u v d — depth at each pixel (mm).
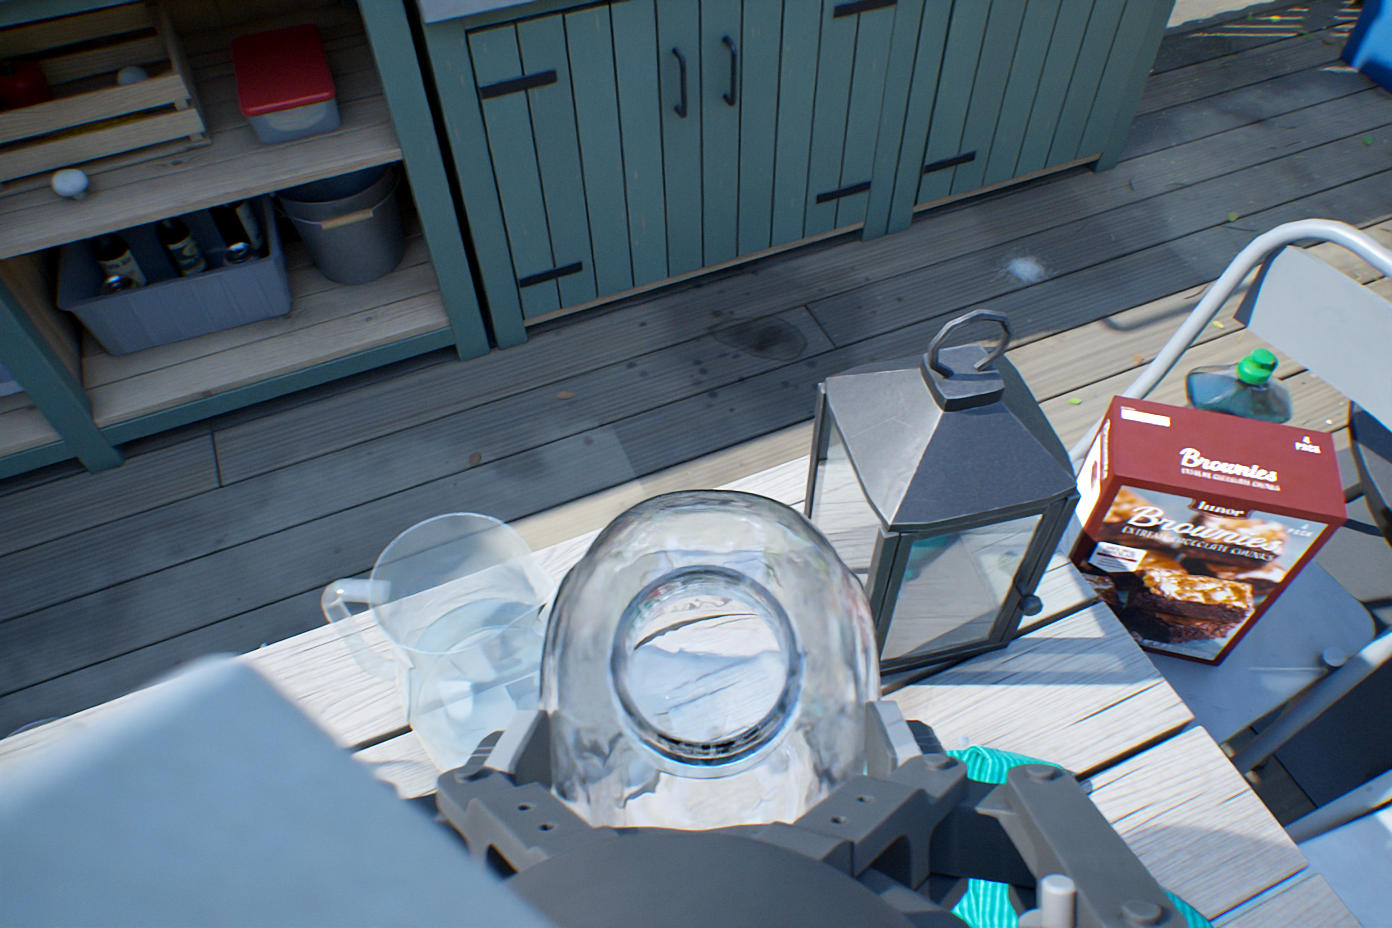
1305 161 2404
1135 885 143
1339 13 2868
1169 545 925
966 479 587
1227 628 1001
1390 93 2596
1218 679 1049
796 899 100
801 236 2112
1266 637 1080
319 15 1888
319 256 1908
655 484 1790
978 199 2314
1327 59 2706
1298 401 1907
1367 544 1689
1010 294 2104
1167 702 731
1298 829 1009
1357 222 2254
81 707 1522
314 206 1783
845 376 647
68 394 1671
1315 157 2415
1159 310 2071
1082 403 1907
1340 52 2729
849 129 1949
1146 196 2319
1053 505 606
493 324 1954
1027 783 179
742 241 2053
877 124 1969
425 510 1757
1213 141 2460
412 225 2078
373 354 1880
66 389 1663
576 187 1786
